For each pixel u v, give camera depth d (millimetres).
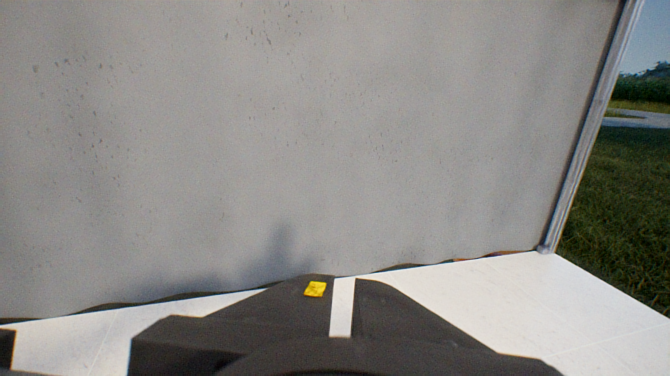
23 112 380
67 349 419
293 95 474
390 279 611
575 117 655
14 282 444
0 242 423
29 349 416
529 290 606
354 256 599
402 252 656
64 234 442
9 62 361
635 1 567
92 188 438
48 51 373
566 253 2241
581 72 619
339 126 509
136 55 398
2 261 432
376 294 113
